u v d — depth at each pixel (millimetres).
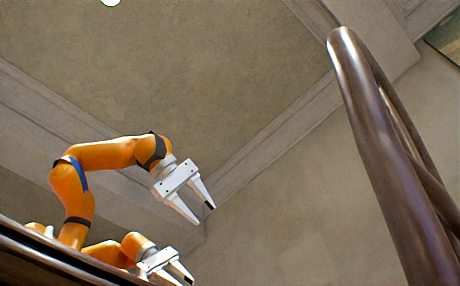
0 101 2519
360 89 285
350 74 297
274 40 2802
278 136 3261
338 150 2764
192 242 3354
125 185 3013
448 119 2213
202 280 3108
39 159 2579
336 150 2778
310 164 2902
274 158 3227
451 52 2389
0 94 2545
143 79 2836
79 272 463
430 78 2468
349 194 2486
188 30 2660
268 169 3242
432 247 193
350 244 2282
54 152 2638
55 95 2787
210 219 3475
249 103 3106
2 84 2577
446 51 2425
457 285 176
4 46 2505
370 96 278
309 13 2643
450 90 2302
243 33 2734
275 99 3120
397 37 2487
